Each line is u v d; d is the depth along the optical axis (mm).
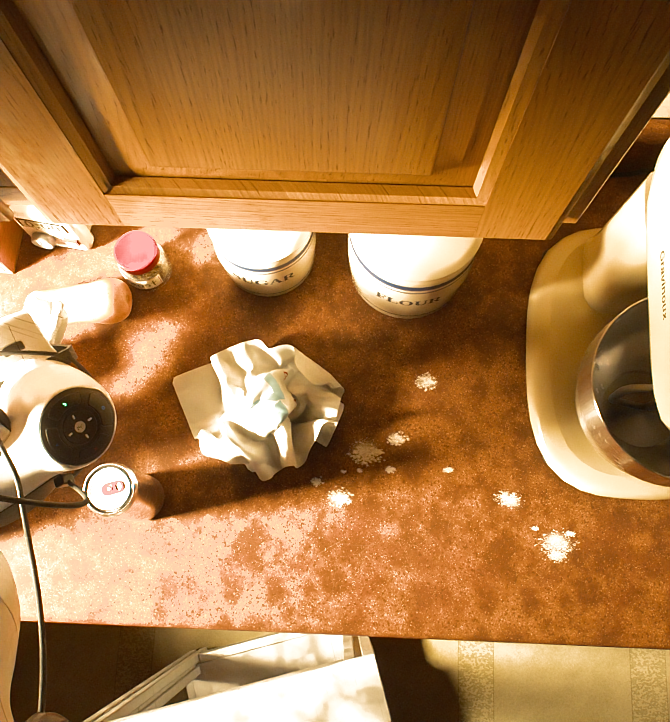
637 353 936
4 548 958
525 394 995
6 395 763
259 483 973
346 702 941
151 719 940
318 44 341
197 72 365
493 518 959
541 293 993
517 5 323
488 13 324
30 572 951
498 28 336
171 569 950
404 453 979
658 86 395
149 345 1017
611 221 916
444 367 1005
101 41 345
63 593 945
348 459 979
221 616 936
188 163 452
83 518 966
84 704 1768
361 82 367
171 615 937
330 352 1011
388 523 959
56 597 944
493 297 1026
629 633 926
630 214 852
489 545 952
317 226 530
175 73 366
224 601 940
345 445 983
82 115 422
